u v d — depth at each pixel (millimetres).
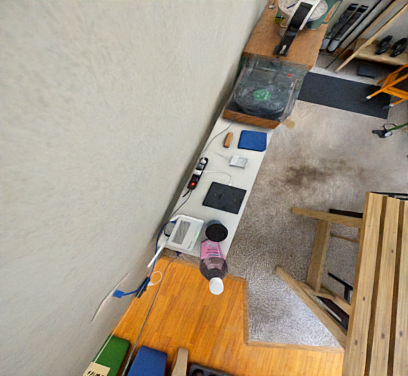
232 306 1118
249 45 643
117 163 161
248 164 594
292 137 1466
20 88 69
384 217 694
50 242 122
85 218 150
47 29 69
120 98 127
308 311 1115
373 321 597
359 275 632
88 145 117
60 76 81
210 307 1116
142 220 331
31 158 85
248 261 1195
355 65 1693
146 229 398
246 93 564
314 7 478
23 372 162
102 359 917
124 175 184
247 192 567
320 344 1066
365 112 1536
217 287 279
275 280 1163
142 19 114
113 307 424
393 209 700
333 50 1526
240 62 696
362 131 1487
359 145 1450
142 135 184
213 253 392
